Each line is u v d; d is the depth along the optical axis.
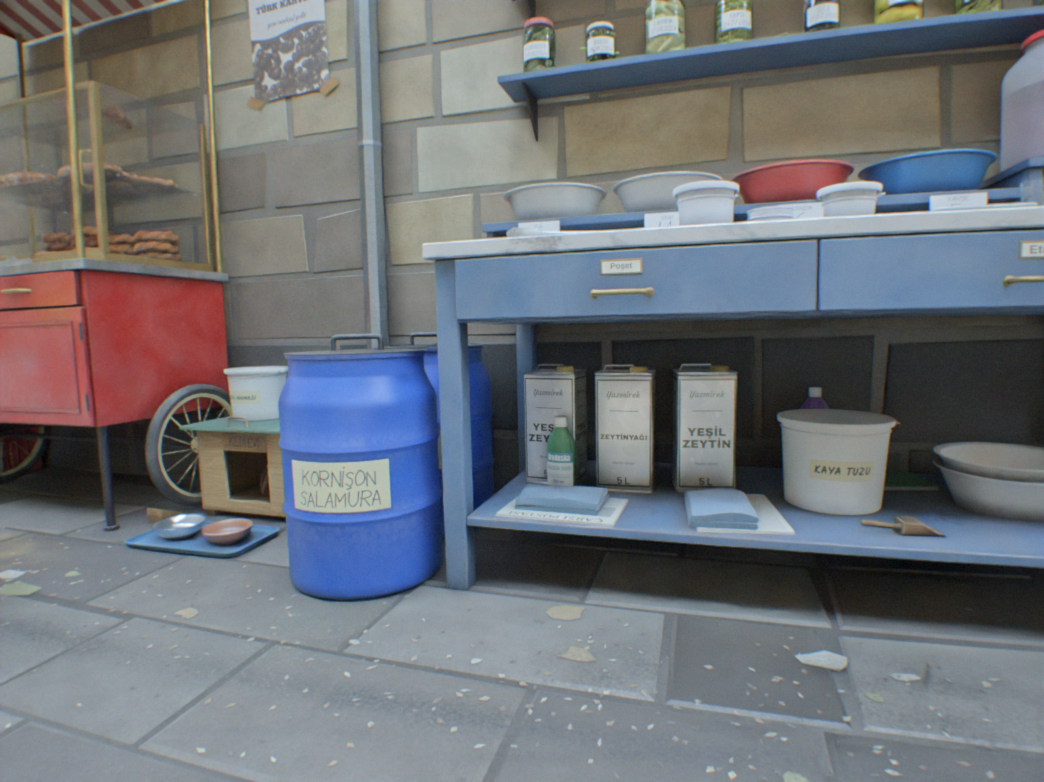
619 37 1.746
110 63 2.326
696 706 0.914
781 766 0.774
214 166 2.132
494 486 2.015
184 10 2.195
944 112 1.526
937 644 1.058
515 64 1.843
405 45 1.946
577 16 1.775
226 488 1.910
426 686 0.980
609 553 1.556
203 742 0.842
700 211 1.152
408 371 1.350
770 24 1.623
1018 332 1.528
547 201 1.561
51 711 0.907
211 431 1.902
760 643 1.089
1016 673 0.955
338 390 1.258
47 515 1.954
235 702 0.938
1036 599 1.213
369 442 1.268
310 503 1.279
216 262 2.170
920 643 1.064
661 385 1.814
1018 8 1.310
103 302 1.738
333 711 0.915
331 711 0.915
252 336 2.250
